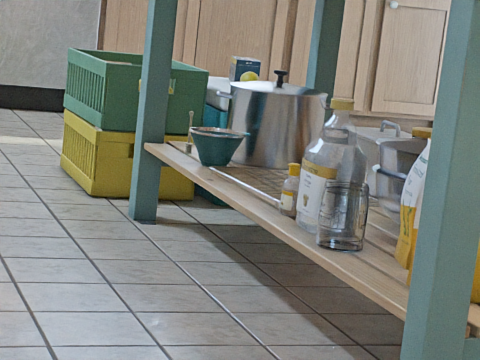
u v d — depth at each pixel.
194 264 2.687
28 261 2.543
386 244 2.109
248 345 2.130
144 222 3.066
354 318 2.388
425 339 1.594
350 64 5.551
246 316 2.311
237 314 2.318
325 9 3.153
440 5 5.644
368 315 2.423
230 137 2.715
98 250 2.715
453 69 1.555
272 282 2.603
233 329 2.214
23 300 2.251
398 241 2.023
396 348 2.214
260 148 2.831
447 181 1.556
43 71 5.035
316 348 2.155
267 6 5.347
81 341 2.040
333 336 2.243
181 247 2.841
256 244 2.972
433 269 1.579
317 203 2.094
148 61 3.015
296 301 2.466
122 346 2.042
